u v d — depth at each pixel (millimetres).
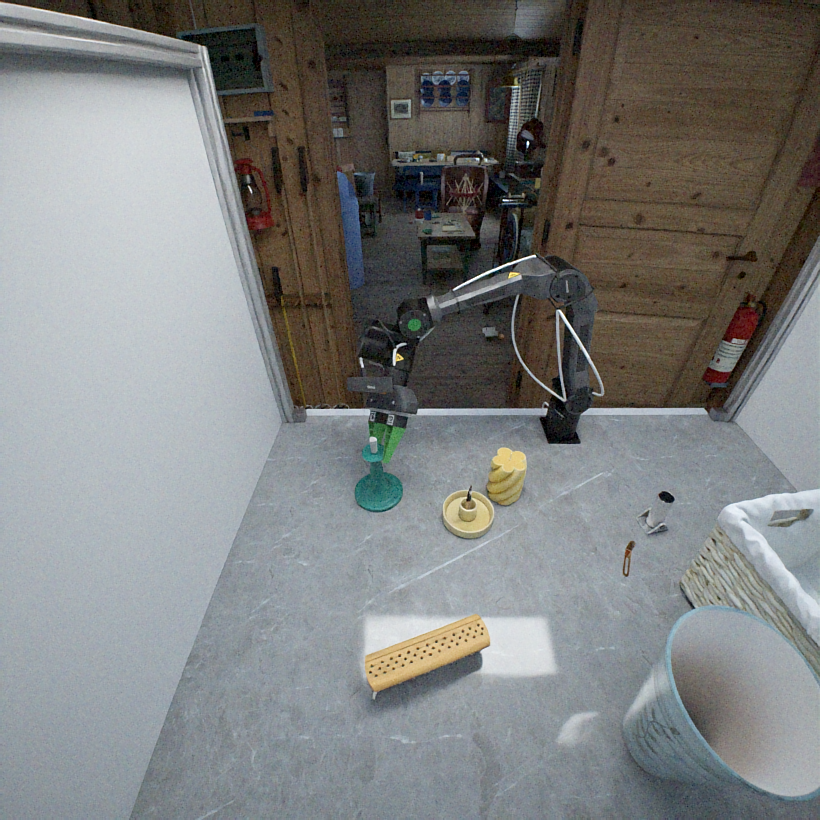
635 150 1382
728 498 767
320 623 598
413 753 467
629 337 1846
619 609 603
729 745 394
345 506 776
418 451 895
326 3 2603
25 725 299
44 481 338
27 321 321
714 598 543
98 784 370
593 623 588
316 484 822
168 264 523
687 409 1000
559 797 428
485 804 426
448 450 895
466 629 537
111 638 410
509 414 997
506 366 2729
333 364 2065
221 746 471
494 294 668
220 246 666
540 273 641
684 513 743
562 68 1354
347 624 597
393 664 503
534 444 905
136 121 445
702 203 1451
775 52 1120
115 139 414
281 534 727
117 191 423
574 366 781
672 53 1185
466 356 2842
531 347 1974
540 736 478
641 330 1813
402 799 431
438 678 536
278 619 603
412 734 484
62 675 343
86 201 380
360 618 604
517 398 2269
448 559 682
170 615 519
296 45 1272
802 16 1050
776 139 1269
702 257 1563
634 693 510
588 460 862
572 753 461
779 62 1133
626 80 1258
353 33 3718
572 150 1420
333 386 2235
